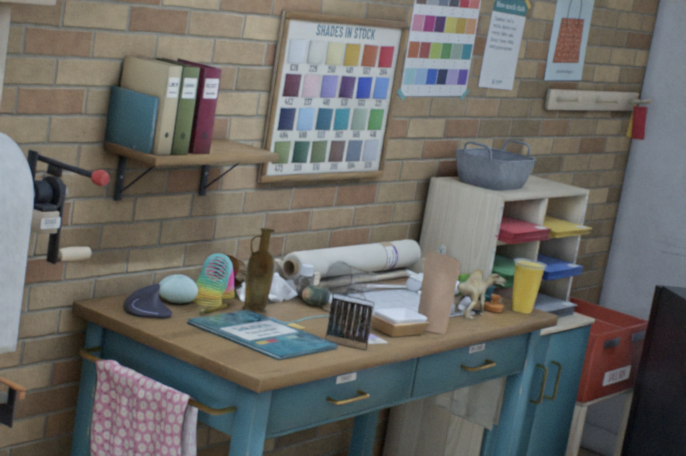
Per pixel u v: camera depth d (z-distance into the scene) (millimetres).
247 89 3765
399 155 4384
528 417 4616
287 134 3919
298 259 3854
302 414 3278
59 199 2943
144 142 3321
